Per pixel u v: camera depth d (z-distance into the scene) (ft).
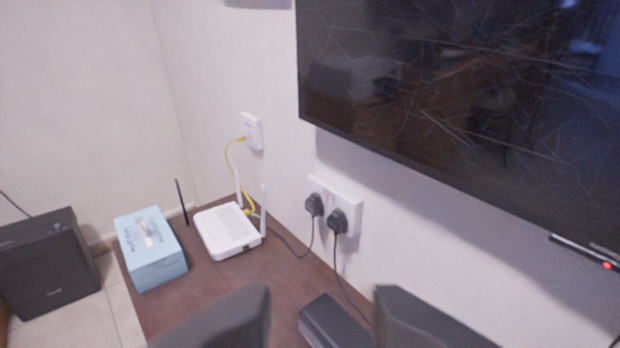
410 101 1.314
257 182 3.399
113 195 5.055
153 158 5.217
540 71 0.921
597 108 0.844
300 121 2.368
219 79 3.296
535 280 1.344
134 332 4.056
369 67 1.426
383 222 2.005
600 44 0.796
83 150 4.534
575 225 0.979
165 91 4.909
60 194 4.574
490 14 0.974
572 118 0.896
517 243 1.356
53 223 4.083
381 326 0.321
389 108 1.414
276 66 2.377
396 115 1.396
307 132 2.343
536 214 1.065
